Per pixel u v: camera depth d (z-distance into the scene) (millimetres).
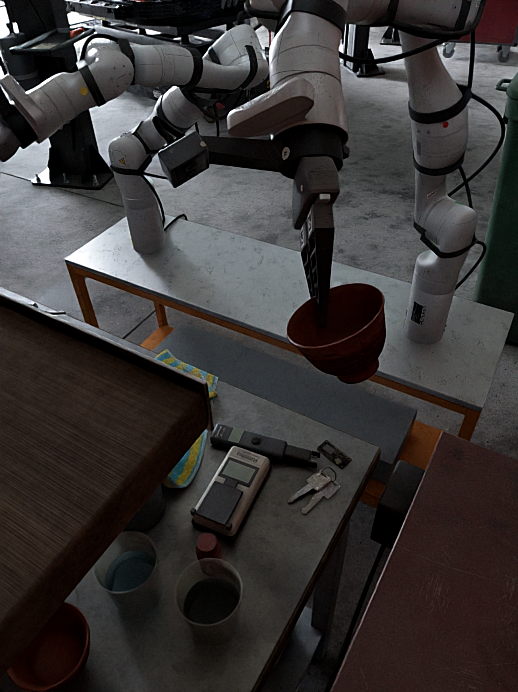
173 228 1618
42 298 2555
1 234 3028
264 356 1743
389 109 4312
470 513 677
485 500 690
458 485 709
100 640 599
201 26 3950
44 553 139
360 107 4365
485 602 594
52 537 142
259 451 769
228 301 1341
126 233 1607
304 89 431
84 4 3817
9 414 175
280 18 510
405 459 1546
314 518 705
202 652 587
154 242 1502
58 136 3369
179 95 1155
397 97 4529
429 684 536
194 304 1336
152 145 1352
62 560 139
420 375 1129
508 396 1995
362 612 1439
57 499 151
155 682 565
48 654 572
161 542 687
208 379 897
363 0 556
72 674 516
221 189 3335
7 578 134
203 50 4071
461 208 992
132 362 193
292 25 484
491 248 1948
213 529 684
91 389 182
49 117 840
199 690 559
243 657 582
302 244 526
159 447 165
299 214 506
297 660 1152
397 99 4490
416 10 628
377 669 548
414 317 1167
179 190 3347
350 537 1604
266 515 711
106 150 3876
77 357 194
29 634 136
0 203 3318
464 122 844
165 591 639
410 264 2658
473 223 1005
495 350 1177
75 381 185
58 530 143
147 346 1948
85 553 147
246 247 1524
